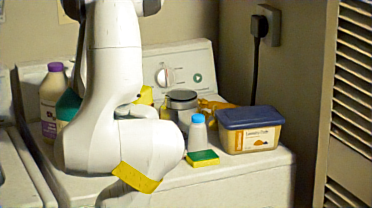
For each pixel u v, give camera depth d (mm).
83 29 1737
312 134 2290
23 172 2052
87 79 1452
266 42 2404
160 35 2720
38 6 2500
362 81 1802
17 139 2274
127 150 1424
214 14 2777
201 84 2607
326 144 1965
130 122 1456
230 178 2109
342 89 1867
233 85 2761
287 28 2336
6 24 2476
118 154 1422
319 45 2178
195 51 2598
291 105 2385
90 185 1999
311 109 2274
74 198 1936
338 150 1919
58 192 2051
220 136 2220
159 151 1434
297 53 2302
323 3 2123
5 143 2231
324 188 2006
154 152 1432
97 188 1984
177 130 1465
